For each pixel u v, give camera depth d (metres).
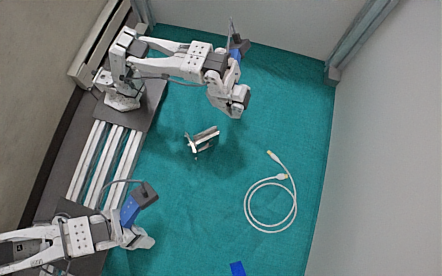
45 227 0.296
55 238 0.298
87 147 0.566
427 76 0.286
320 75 0.656
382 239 0.295
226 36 0.696
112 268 0.510
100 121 0.592
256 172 0.577
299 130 0.608
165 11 0.659
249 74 0.657
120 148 0.592
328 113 0.622
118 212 0.389
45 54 1.062
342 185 0.465
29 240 0.339
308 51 0.655
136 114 0.584
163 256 0.520
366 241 0.329
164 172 0.578
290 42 0.644
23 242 0.328
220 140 0.601
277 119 0.617
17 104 0.976
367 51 0.486
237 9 0.586
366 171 0.389
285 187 0.562
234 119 0.618
